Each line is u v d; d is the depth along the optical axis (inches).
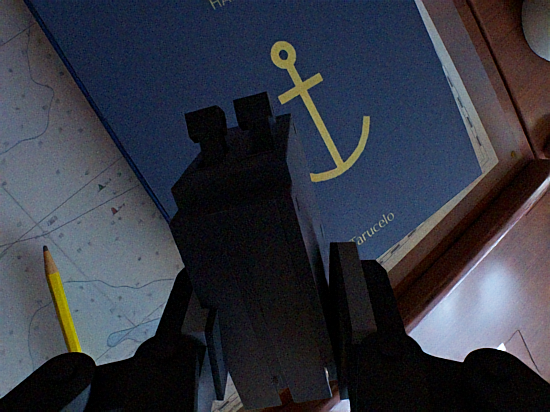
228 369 3.94
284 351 3.82
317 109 10.35
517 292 63.52
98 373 3.09
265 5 9.49
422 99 11.44
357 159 10.96
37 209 9.17
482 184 13.89
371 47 10.64
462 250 13.11
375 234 11.52
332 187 10.82
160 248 10.32
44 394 2.82
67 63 8.21
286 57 9.87
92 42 8.32
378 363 2.99
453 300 58.41
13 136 8.77
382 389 2.79
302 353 3.82
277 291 3.57
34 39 8.62
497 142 13.89
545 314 67.25
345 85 10.53
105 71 8.50
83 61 8.31
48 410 2.70
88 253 9.72
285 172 3.49
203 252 3.47
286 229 3.35
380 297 3.95
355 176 11.02
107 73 8.52
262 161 3.60
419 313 12.28
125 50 8.58
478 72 13.15
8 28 8.40
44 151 9.05
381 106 11.00
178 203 3.65
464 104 13.09
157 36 8.76
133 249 10.09
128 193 9.86
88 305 9.88
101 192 9.63
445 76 11.62
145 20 8.62
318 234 5.26
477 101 13.30
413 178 11.71
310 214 4.70
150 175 9.16
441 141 11.89
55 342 9.71
